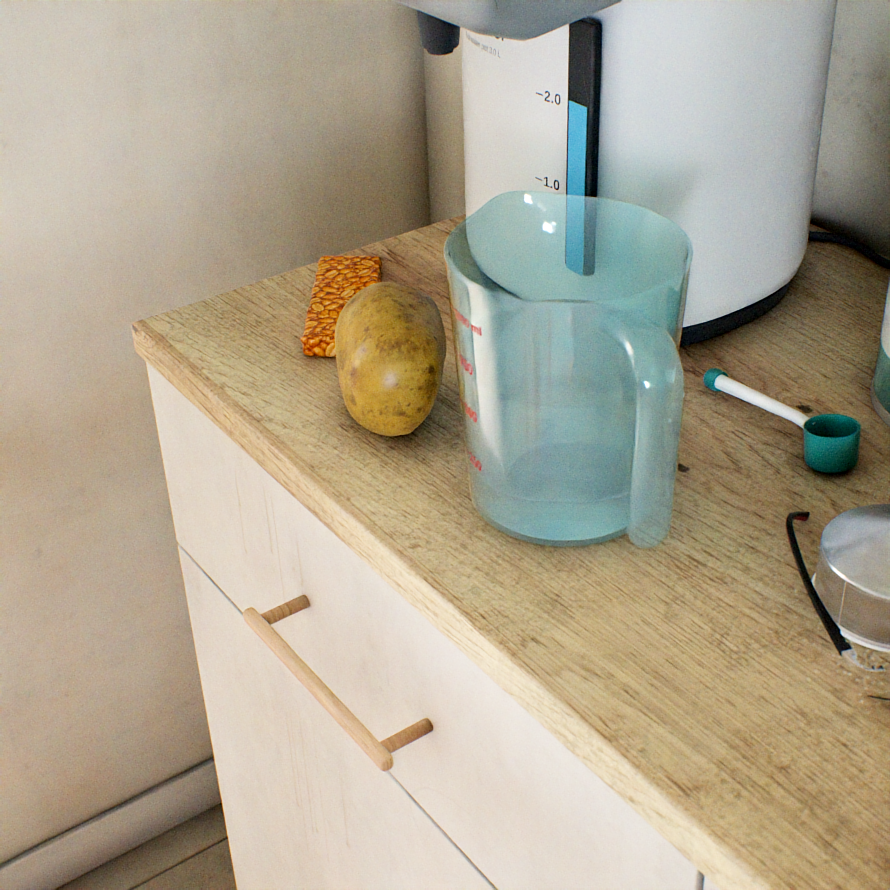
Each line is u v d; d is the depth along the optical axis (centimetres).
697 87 77.5
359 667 81.2
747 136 80.8
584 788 63.6
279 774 101.4
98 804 158.2
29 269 124.5
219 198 132.9
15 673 143.2
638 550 71.1
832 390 83.4
